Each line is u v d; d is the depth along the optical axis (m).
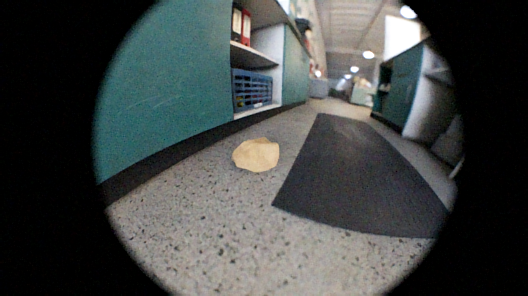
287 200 0.218
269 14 0.493
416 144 0.525
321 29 4.623
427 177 0.220
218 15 0.214
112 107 0.083
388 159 0.344
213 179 0.265
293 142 0.489
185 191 0.212
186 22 0.151
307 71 1.503
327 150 0.411
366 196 0.206
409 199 0.164
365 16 2.490
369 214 0.163
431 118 0.431
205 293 0.054
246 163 0.288
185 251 0.099
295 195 0.228
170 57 0.167
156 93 0.170
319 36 4.473
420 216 0.113
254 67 0.862
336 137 0.538
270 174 0.301
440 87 0.300
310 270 0.098
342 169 0.306
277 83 0.861
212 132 0.436
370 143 0.486
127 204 0.117
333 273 0.089
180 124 0.256
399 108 0.677
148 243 0.080
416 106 0.487
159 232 0.107
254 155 0.298
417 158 0.349
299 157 0.378
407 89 0.545
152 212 0.134
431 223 0.085
